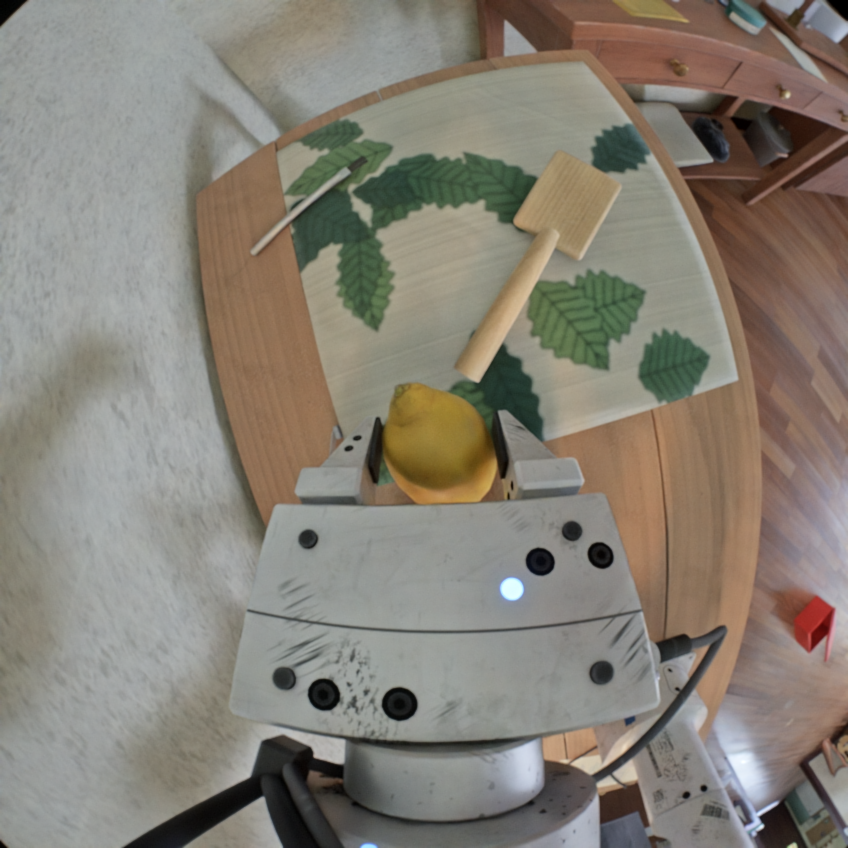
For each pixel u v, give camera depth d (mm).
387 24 356
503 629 64
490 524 85
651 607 250
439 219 235
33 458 107
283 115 570
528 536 81
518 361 242
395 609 70
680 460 229
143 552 180
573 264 222
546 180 188
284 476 296
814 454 792
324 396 277
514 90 197
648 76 256
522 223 203
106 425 174
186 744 129
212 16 184
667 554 243
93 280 163
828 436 758
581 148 200
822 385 741
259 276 273
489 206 226
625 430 236
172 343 257
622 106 180
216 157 336
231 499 297
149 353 227
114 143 149
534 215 199
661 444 231
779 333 779
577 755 295
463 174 225
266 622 67
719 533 227
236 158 392
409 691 56
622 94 176
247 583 278
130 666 127
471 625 66
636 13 133
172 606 186
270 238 256
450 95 210
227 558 265
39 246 103
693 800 89
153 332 233
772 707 929
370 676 58
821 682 800
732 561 227
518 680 56
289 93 500
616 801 807
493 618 67
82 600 116
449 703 53
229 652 219
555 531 81
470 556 79
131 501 183
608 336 226
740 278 792
